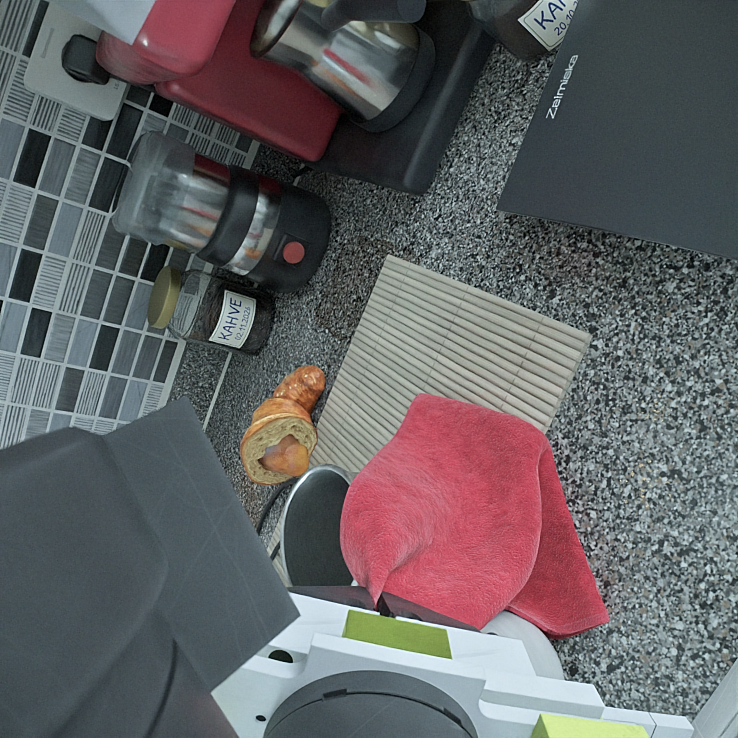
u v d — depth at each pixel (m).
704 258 0.254
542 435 0.298
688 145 0.245
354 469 0.426
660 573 0.243
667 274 0.268
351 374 0.452
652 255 0.277
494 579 0.250
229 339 0.561
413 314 0.408
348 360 0.459
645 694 0.235
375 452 0.411
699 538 0.233
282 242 0.490
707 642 0.220
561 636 0.272
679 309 0.261
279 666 0.131
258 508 0.537
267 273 0.514
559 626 0.270
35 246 0.508
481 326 0.355
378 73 0.385
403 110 0.412
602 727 0.126
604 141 0.283
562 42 0.317
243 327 0.560
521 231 0.349
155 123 0.524
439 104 0.394
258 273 0.513
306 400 0.474
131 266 0.569
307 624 0.153
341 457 0.441
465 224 0.390
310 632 0.147
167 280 0.521
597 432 0.284
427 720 0.113
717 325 0.245
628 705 0.240
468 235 0.386
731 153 0.228
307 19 0.342
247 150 0.587
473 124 0.403
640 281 0.280
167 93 0.421
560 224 0.326
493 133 0.385
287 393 0.473
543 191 0.310
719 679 0.213
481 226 0.377
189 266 0.605
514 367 0.328
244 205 0.467
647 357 0.270
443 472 0.311
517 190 0.325
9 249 0.496
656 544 0.248
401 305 0.420
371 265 0.468
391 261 0.440
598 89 0.291
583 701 0.141
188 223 0.451
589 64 0.298
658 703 0.230
